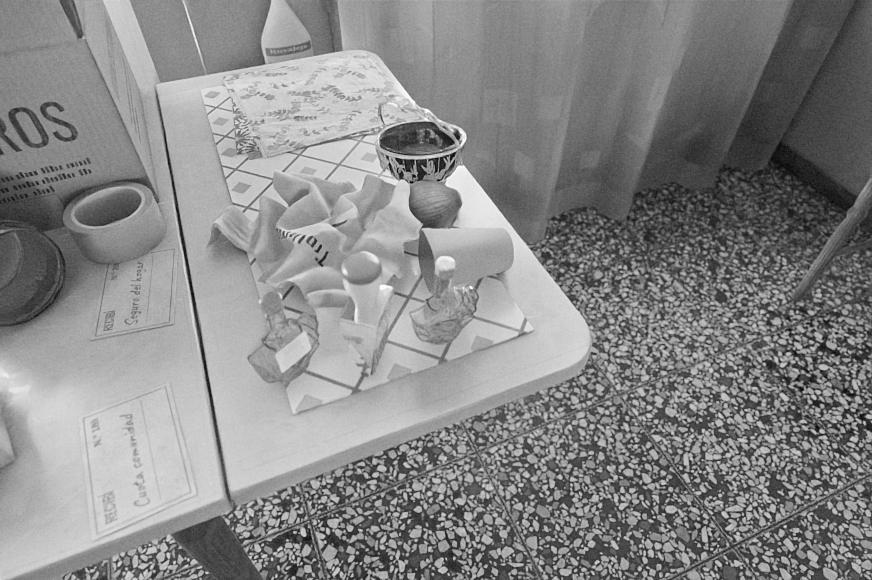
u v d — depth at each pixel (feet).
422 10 3.784
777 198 6.442
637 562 3.791
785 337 5.084
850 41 5.760
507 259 2.092
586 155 5.717
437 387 1.850
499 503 4.062
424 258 2.200
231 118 2.964
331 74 3.262
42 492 1.608
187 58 4.009
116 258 2.216
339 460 1.714
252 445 1.707
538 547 3.856
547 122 4.751
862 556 3.816
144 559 3.805
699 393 4.686
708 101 5.695
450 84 4.117
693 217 6.216
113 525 1.542
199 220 2.416
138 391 1.836
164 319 2.038
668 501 4.072
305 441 1.717
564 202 6.057
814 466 4.252
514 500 4.077
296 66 3.342
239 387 1.847
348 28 3.735
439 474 4.210
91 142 2.202
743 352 4.971
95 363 1.911
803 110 6.433
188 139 2.841
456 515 4.004
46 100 2.039
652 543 3.874
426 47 3.954
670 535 3.910
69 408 1.793
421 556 3.817
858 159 6.025
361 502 4.068
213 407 1.861
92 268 2.219
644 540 3.887
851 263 5.726
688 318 5.235
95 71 2.043
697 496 4.096
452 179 2.623
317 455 1.687
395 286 2.144
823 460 4.284
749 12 5.027
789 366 4.870
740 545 3.865
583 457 4.302
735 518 3.989
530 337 1.993
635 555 3.821
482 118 4.956
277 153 2.732
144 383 1.857
